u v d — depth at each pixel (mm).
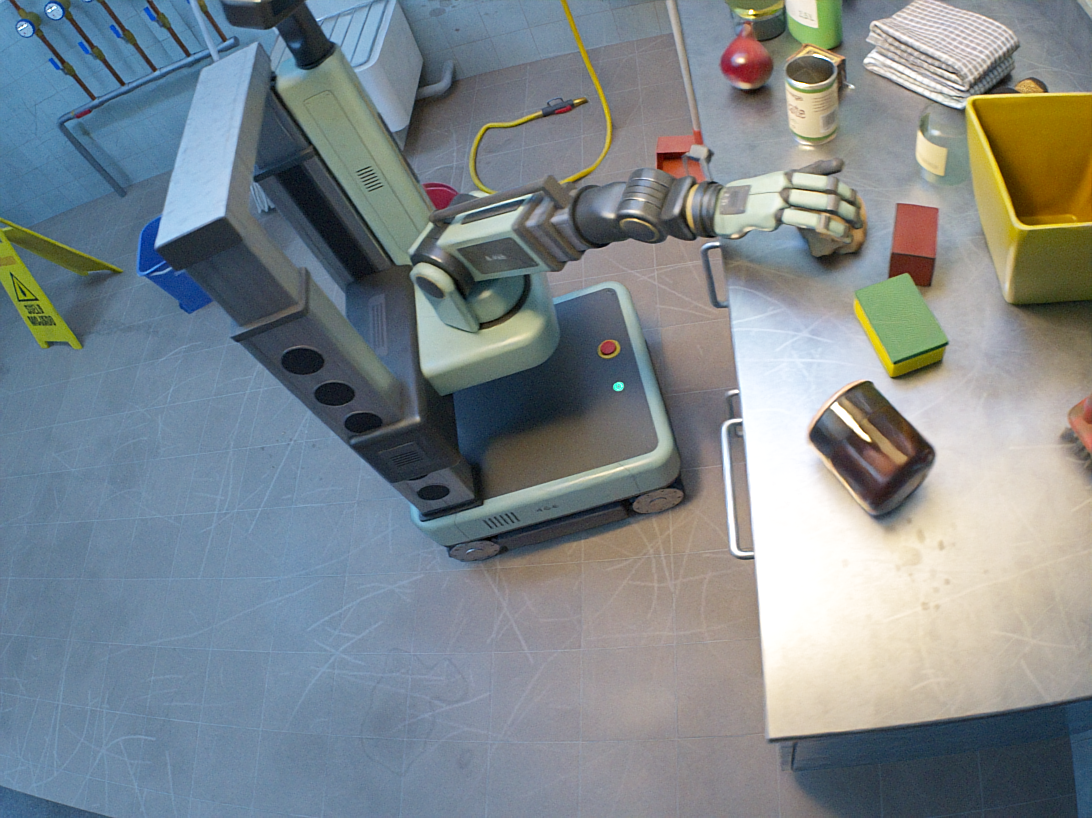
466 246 1147
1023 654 586
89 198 3298
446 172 2520
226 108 1002
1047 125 698
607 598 1659
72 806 1762
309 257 2519
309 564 1926
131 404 2455
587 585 1688
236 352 2403
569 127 2453
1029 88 841
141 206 3093
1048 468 656
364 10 2474
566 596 1689
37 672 2024
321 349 1093
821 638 655
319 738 1682
